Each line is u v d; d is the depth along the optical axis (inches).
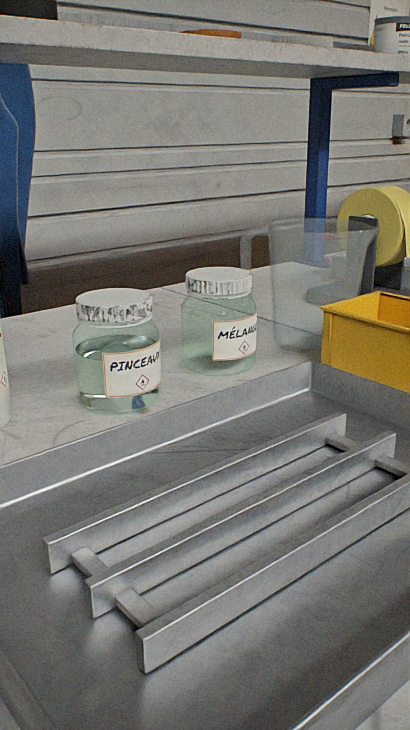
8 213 51.88
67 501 18.37
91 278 64.44
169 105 64.84
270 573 14.32
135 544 16.46
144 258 67.76
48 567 15.36
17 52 27.78
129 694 12.13
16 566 15.68
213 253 74.12
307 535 15.25
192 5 63.54
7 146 50.28
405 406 22.48
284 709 11.78
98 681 12.41
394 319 29.02
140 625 13.44
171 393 25.97
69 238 61.55
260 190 75.90
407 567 15.51
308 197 48.31
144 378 23.79
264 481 19.30
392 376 25.19
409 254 34.66
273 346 31.33
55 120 57.62
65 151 59.28
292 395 25.19
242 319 26.86
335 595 14.62
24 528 17.15
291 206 79.98
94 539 15.91
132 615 13.63
